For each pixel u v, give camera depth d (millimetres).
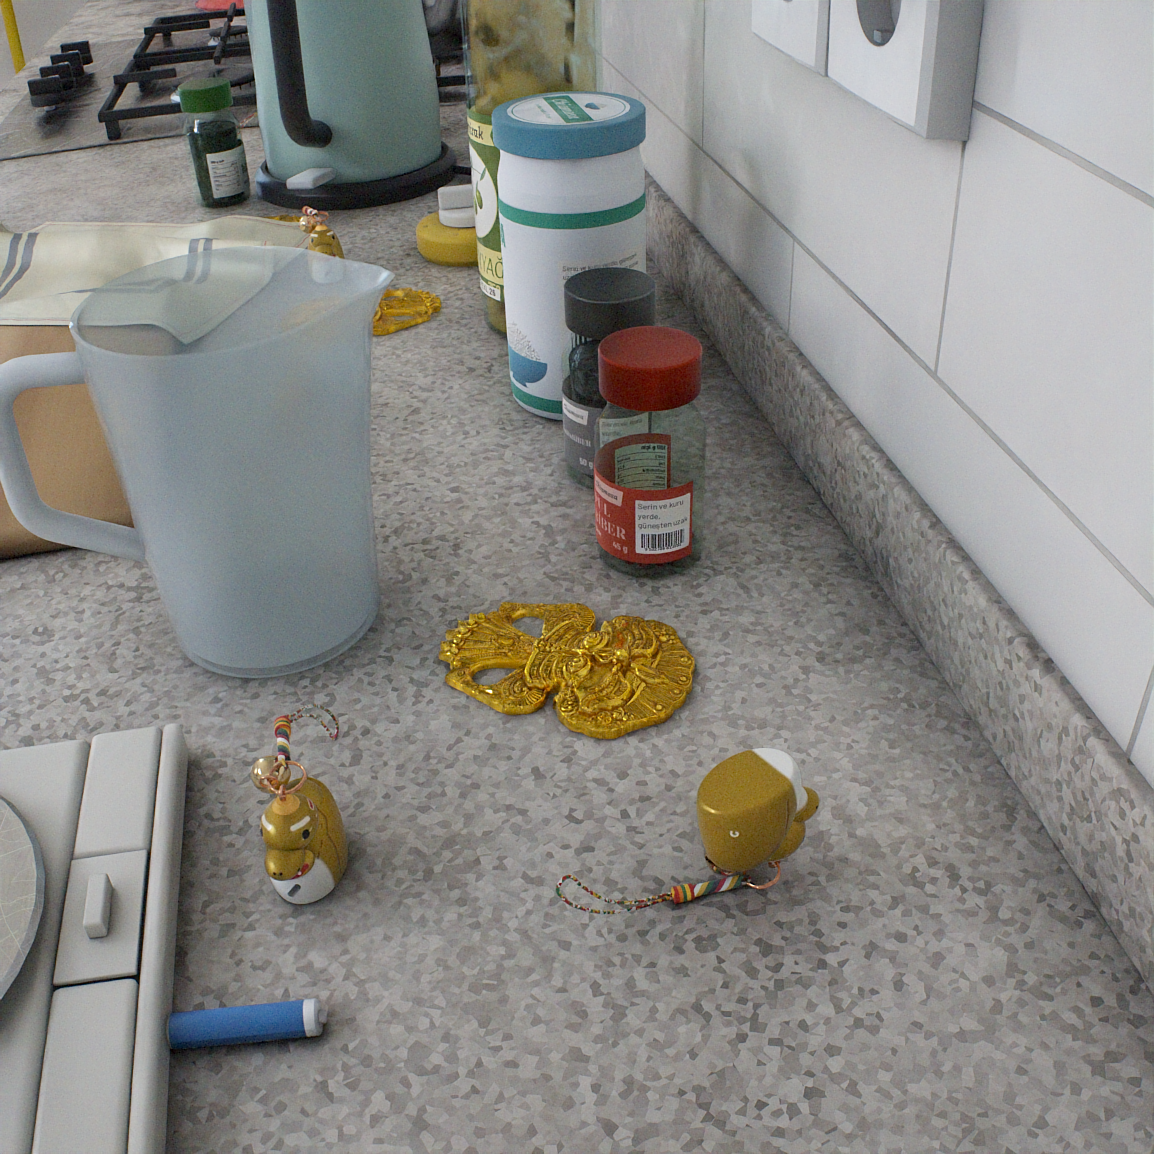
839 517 532
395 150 916
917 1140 301
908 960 348
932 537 442
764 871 378
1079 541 354
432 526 547
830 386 539
